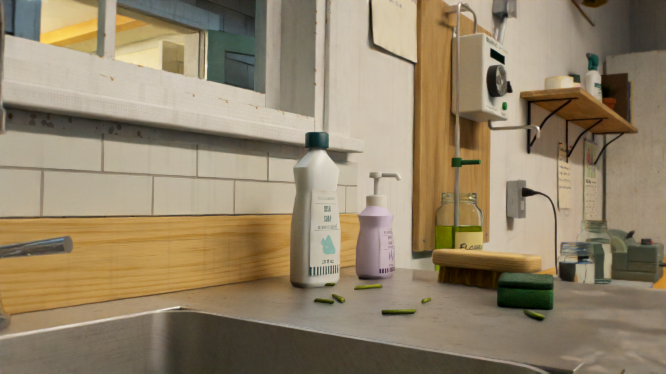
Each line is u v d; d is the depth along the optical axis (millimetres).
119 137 742
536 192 1928
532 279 731
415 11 1403
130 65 860
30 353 526
